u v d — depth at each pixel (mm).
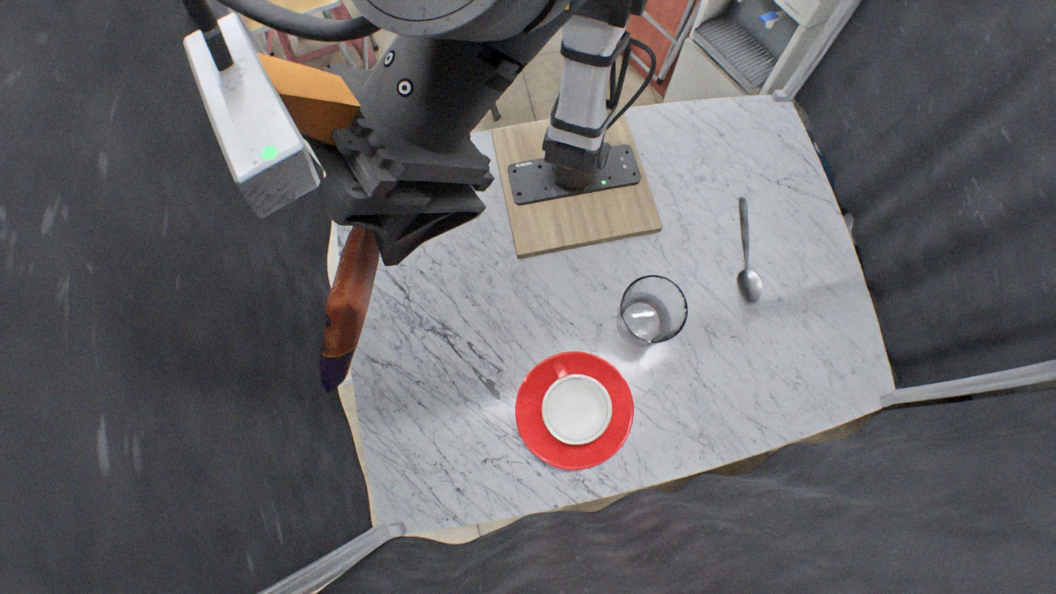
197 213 368
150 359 288
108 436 219
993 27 332
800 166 764
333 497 524
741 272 713
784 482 516
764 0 1081
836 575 216
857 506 313
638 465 650
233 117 131
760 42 1202
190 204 359
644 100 1820
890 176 612
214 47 125
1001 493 220
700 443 657
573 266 718
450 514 634
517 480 646
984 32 349
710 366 683
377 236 249
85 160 221
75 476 180
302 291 584
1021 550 135
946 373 561
